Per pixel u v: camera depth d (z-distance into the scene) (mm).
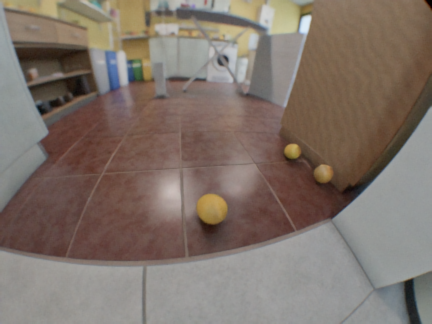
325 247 231
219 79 2631
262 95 1587
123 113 776
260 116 899
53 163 364
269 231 266
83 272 163
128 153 442
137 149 464
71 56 845
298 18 2147
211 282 188
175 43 2007
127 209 278
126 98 1133
